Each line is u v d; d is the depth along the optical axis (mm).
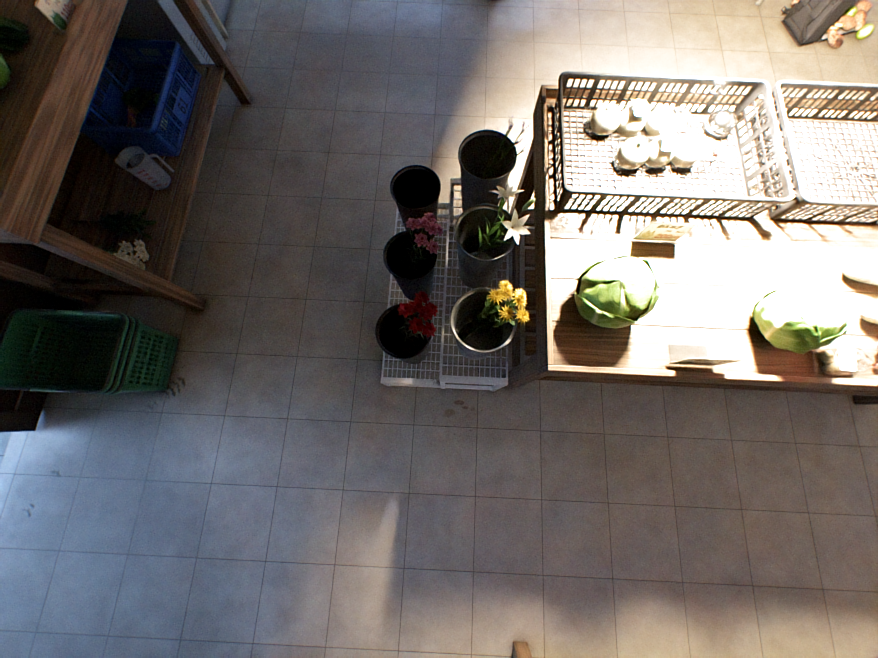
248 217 1706
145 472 1419
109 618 1296
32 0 1049
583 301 762
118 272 1173
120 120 1575
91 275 1405
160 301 1598
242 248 1665
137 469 1422
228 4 2032
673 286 859
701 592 1328
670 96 975
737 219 906
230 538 1363
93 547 1353
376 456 1440
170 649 1274
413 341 1181
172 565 1339
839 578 1342
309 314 1587
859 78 1939
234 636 1285
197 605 1308
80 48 1009
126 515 1380
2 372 1247
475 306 1051
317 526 1375
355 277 1633
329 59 1949
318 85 1905
